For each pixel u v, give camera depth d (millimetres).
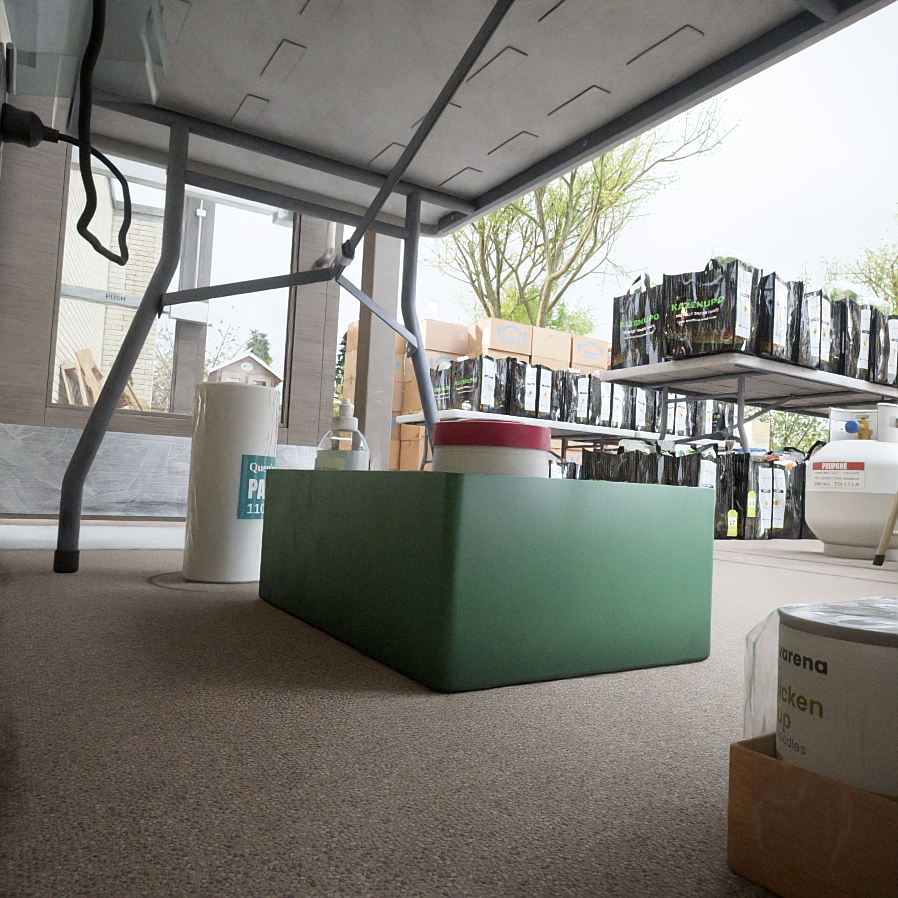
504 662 534
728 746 432
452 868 278
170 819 306
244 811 317
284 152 1193
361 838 298
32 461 1785
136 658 566
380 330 1803
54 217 1822
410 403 7294
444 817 320
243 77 1016
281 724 431
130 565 1123
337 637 663
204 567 979
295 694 493
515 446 579
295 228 2160
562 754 405
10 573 978
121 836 290
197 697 475
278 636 671
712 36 875
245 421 996
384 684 528
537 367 4557
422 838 300
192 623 710
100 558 1193
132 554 1273
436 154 1222
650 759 404
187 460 1976
